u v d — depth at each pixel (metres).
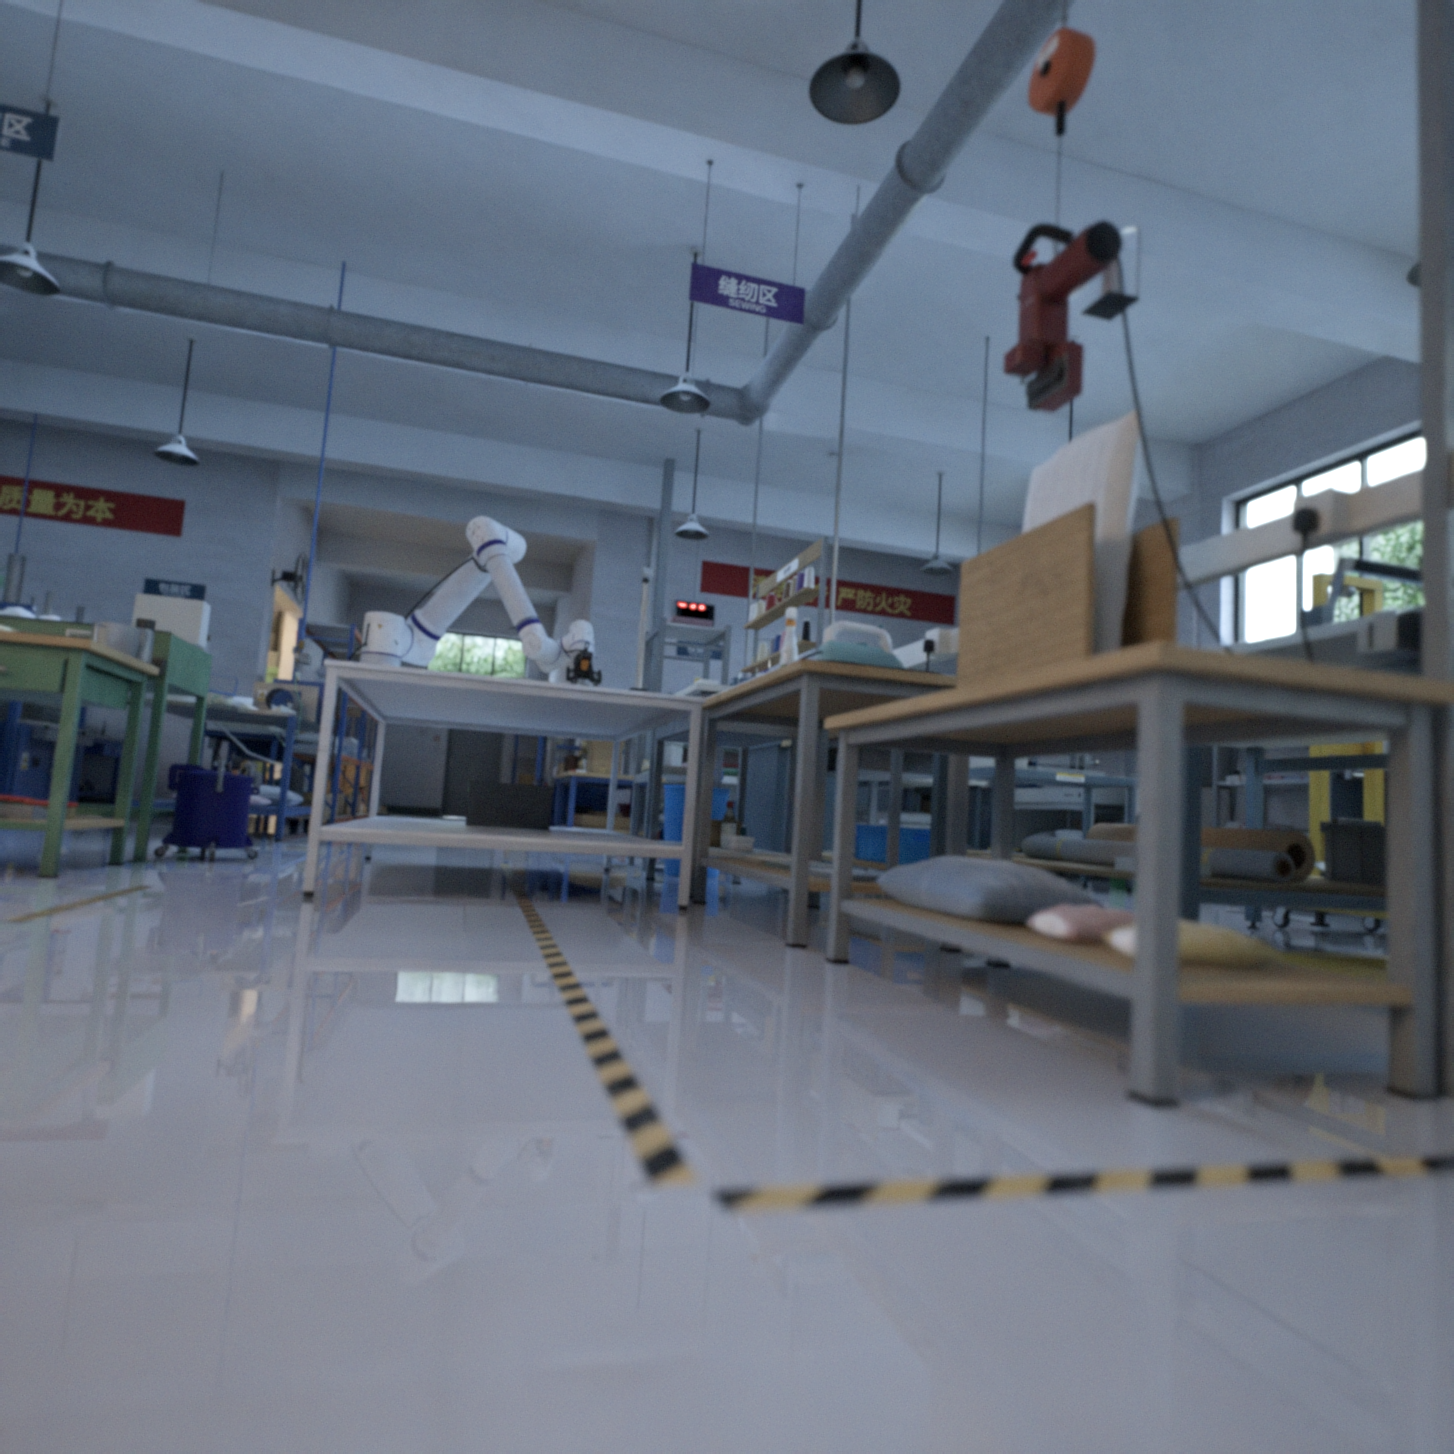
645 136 4.402
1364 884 3.072
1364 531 1.602
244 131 5.174
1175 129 4.720
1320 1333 0.662
